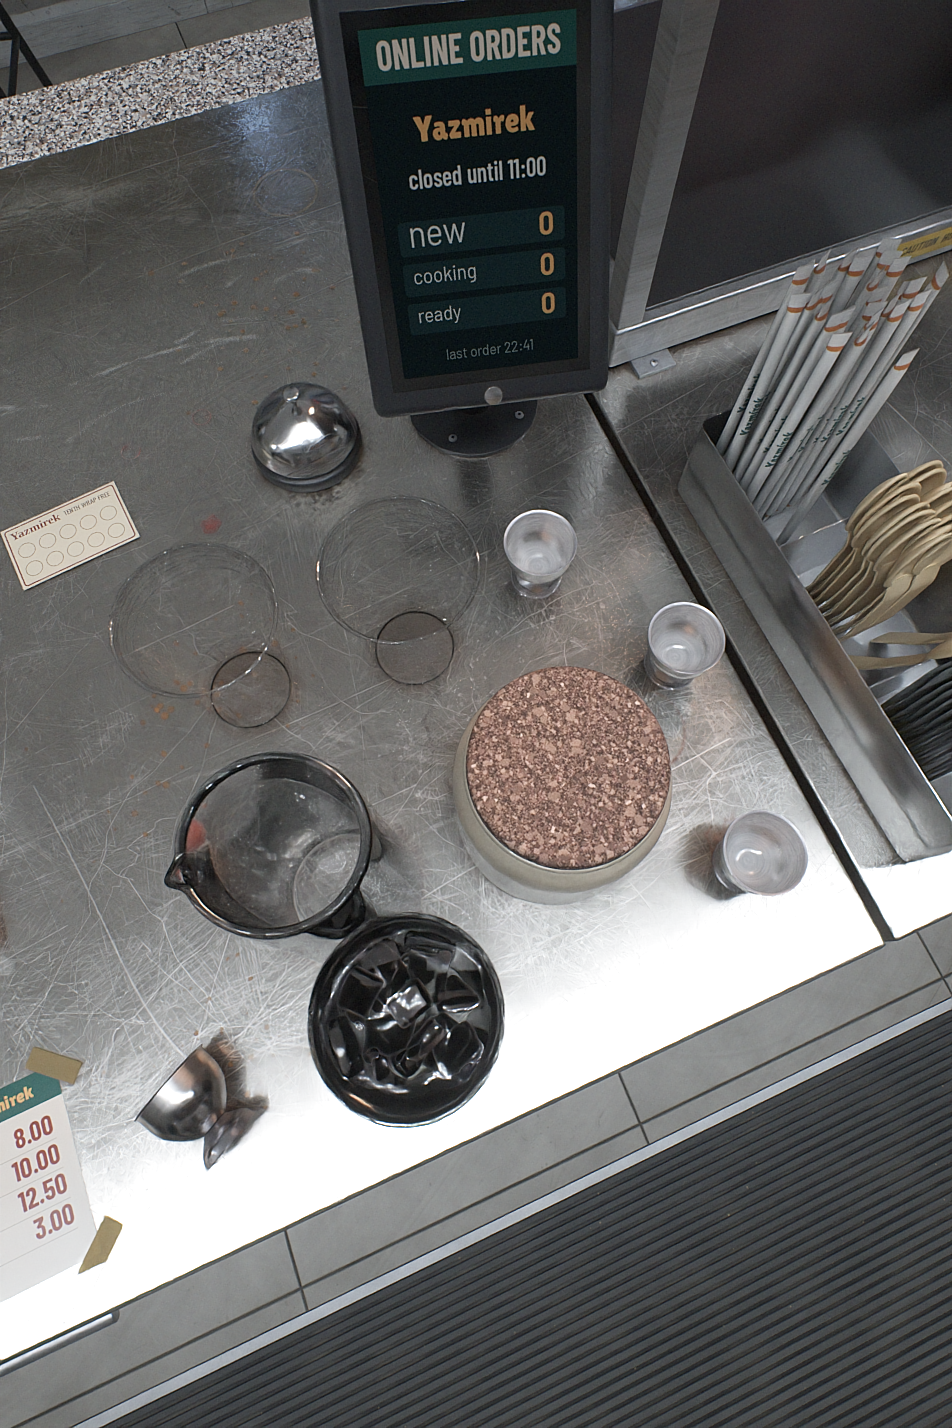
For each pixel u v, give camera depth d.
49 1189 0.466
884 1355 1.178
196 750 0.555
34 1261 0.454
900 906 0.520
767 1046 1.316
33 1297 0.449
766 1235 1.229
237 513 0.618
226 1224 0.461
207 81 0.780
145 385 0.658
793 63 0.721
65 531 0.610
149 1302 1.198
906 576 0.464
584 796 0.418
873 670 0.573
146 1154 0.472
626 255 0.567
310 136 0.755
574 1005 0.500
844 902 0.521
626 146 0.686
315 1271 1.212
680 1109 1.285
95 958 0.509
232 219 0.719
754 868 0.513
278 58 0.791
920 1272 1.214
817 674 0.535
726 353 0.669
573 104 0.438
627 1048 0.492
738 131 0.692
